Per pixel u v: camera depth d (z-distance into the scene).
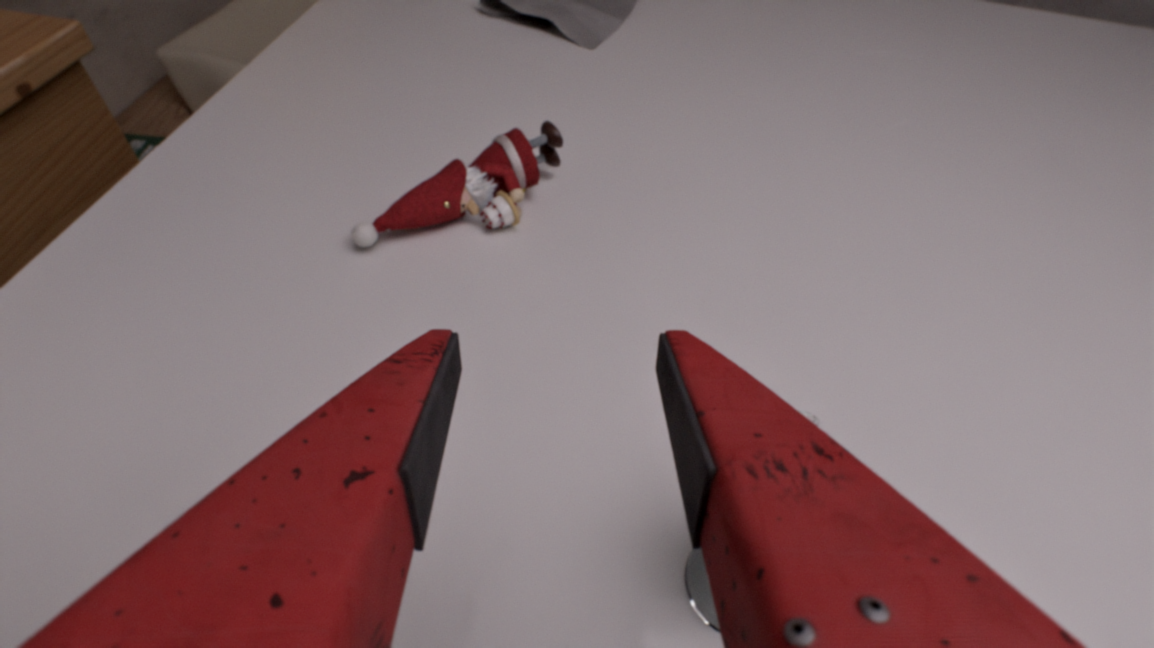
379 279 0.340
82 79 0.432
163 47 0.851
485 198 0.368
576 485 0.271
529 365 0.312
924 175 0.476
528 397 0.299
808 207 0.431
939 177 0.476
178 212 0.359
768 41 0.614
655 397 0.307
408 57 0.512
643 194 0.420
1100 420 0.329
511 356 0.315
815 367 0.332
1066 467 0.306
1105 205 0.475
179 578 0.057
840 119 0.522
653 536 0.259
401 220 0.346
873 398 0.322
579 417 0.294
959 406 0.325
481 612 0.232
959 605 0.055
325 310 0.321
